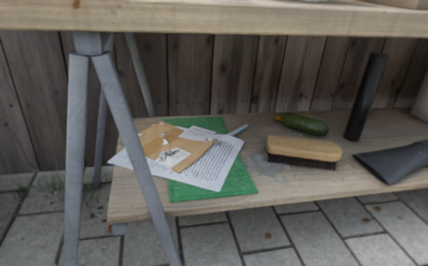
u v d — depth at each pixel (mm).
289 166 692
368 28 407
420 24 422
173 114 954
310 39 921
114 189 586
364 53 989
